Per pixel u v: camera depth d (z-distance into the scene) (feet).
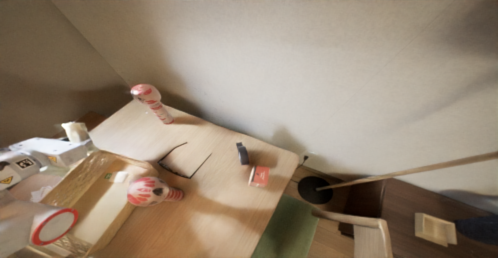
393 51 1.304
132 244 1.631
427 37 1.151
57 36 2.821
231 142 2.247
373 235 1.601
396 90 1.564
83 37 3.110
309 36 1.464
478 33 1.037
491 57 1.107
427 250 2.316
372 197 2.944
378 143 2.320
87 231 1.683
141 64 3.134
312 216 2.501
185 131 2.344
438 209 2.598
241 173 2.015
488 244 2.168
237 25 1.653
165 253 1.592
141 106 2.596
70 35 2.948
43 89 3.024
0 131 2.846
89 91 3.675
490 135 1.568
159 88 3.751
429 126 1.753
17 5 2.335
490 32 1.014
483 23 0.994
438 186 2.621
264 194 1.883
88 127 3.483
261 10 1.440
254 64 2.000
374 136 2.230
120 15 2.215
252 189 1.913
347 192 4.033
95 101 3.893
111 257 1.576
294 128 2.879
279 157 2.128
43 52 2.782
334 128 2.431
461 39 1.091
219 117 3.782
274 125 3.073
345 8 1.197
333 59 1.554
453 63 1.216
